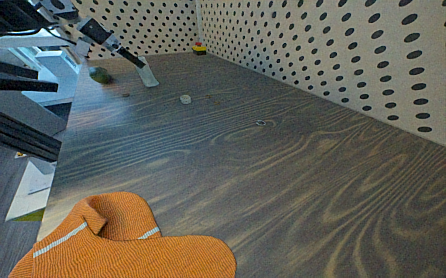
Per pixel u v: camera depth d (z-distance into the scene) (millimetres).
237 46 685
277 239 174
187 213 195
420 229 185
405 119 334
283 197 214
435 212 201
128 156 268
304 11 396
